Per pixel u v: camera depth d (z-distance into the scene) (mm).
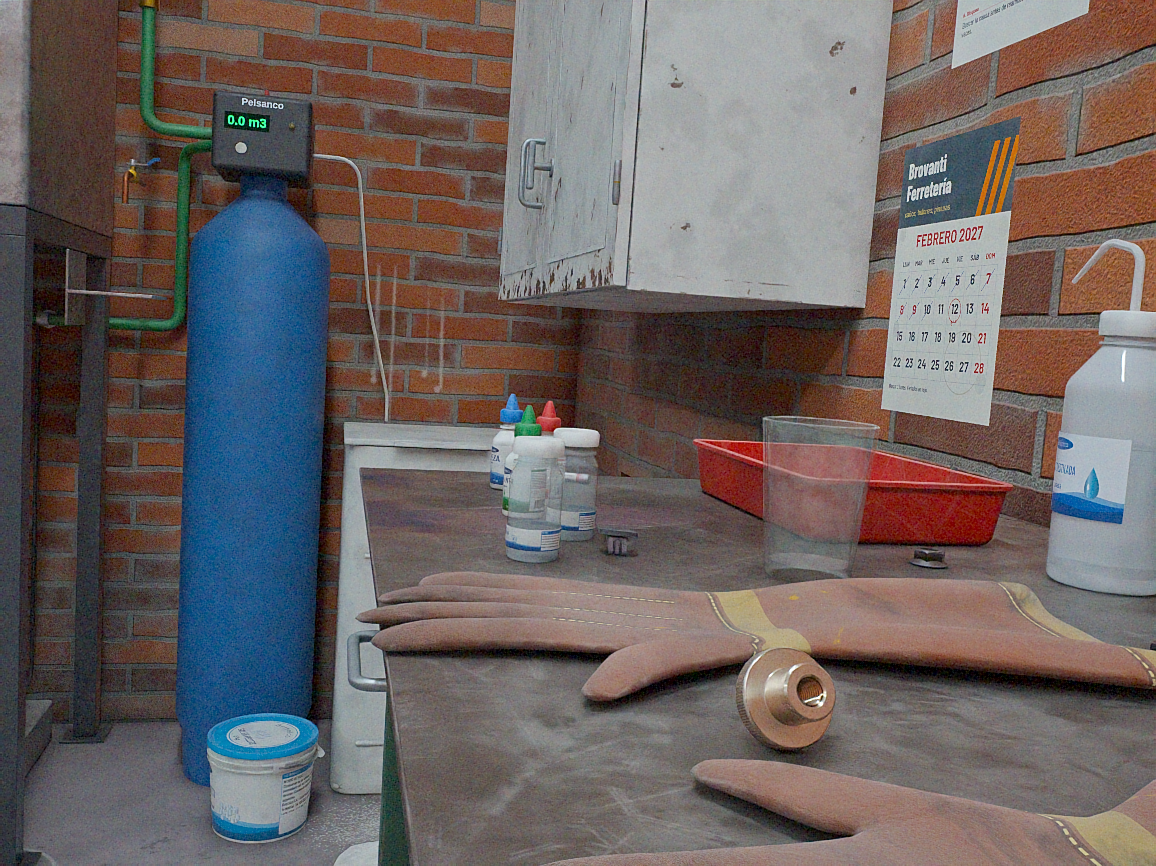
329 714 2750
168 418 2583
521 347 2758
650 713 400
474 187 2686
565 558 669
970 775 361
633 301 1584
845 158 1255
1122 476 660
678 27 1193
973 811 301
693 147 1212
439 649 450
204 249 2201
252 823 2069
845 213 1262
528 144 1648
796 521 795
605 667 417
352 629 2282
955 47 1111
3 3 1746
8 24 1751
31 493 2532
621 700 412
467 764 342
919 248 1163
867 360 1270
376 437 2269
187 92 2513
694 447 1865
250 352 2198
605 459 2471
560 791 326
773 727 366
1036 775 365
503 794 321
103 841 2047
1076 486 678
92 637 2499
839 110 1246
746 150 1226
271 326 2206
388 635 452
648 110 1196
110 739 2530
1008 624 546
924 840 286
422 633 451
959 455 1074
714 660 443
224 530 2232
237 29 2522
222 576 2242
